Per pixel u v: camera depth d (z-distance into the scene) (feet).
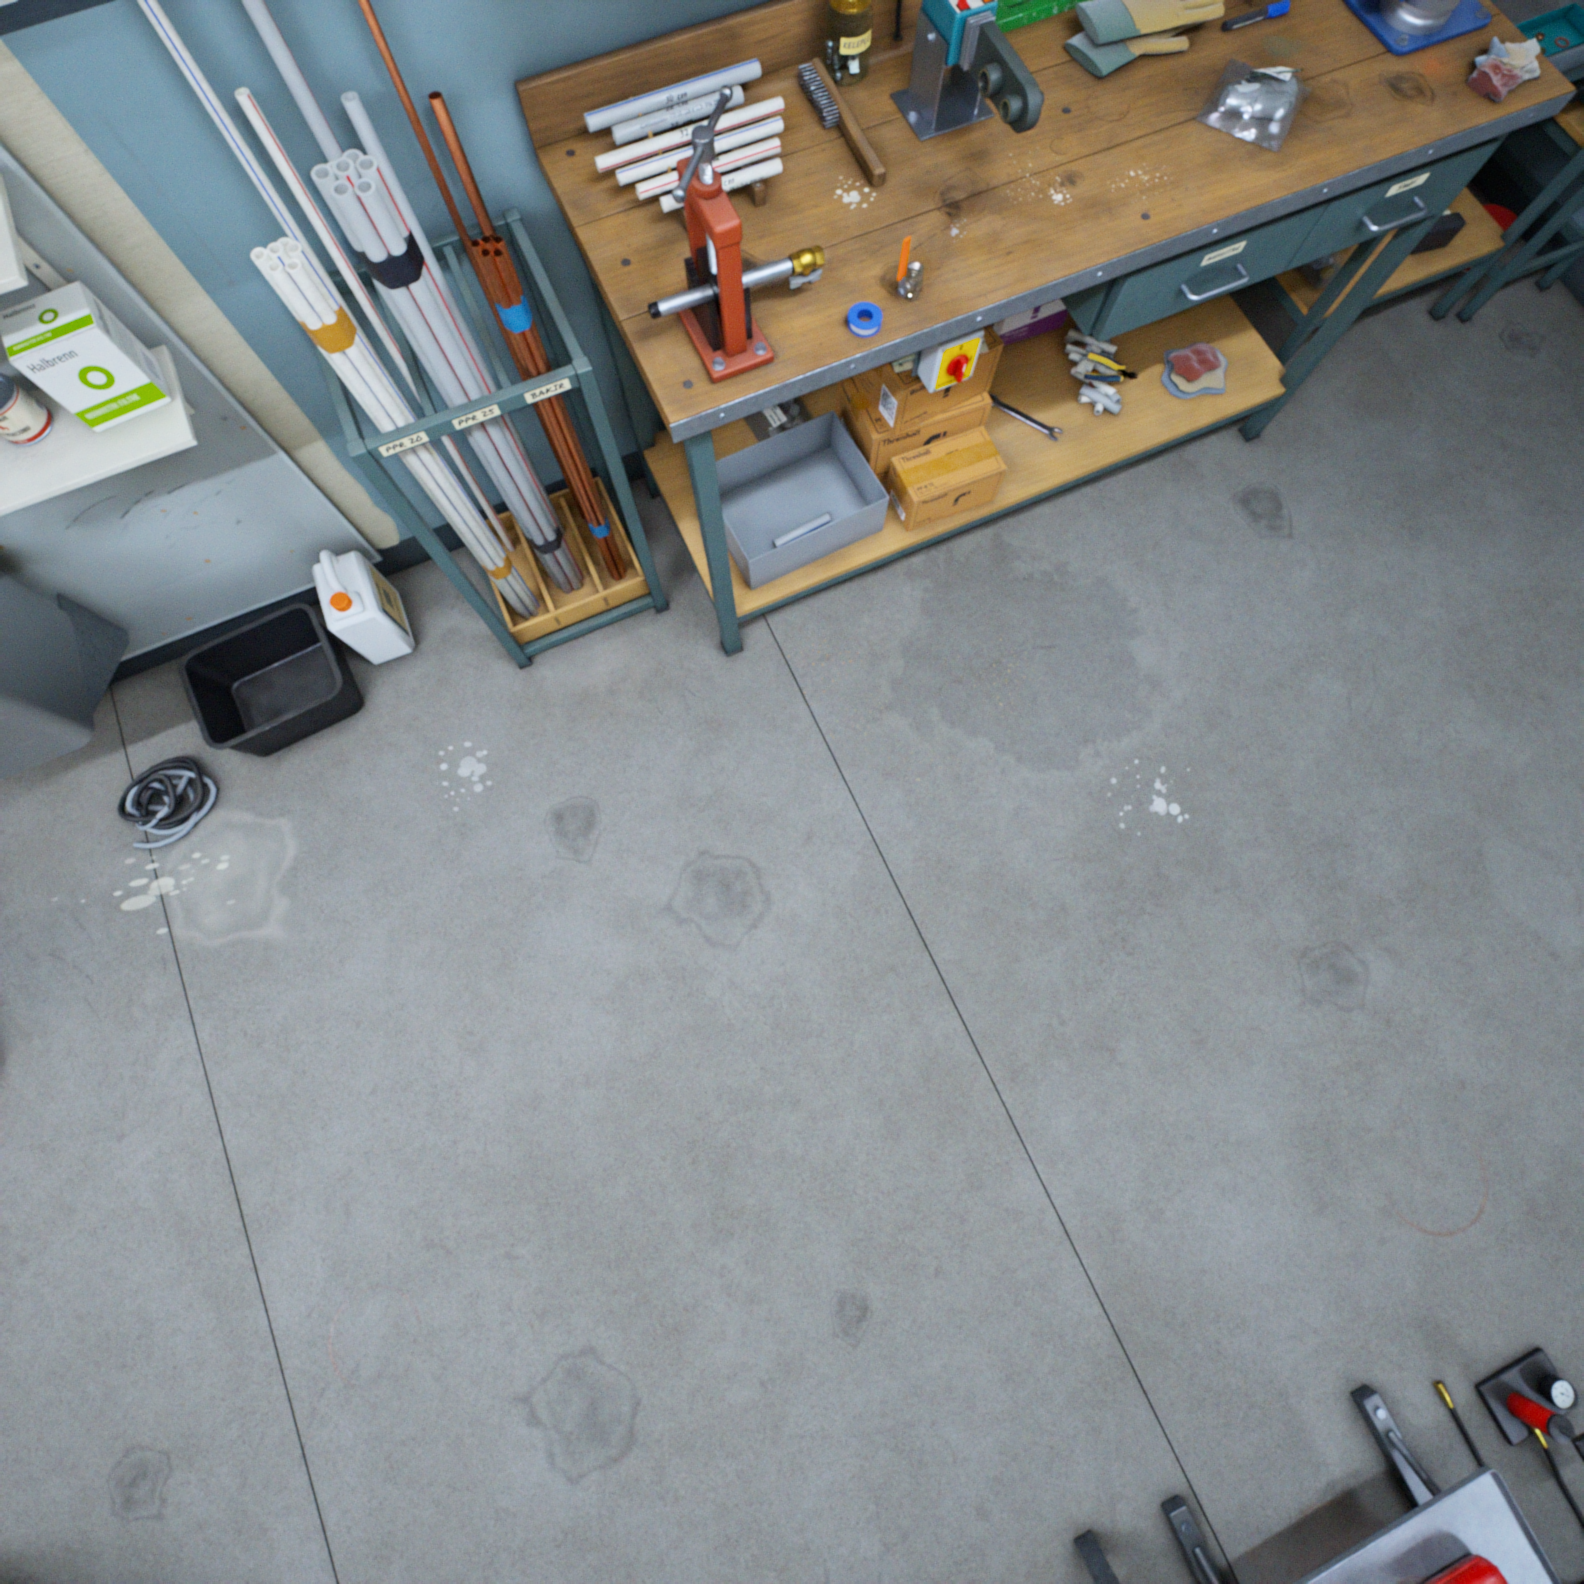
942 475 5.960
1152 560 6.915
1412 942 6.067
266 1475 5.151
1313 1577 4.192
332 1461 5.174
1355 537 6.982
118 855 6.216
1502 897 6.159
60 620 5.306
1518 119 4.403
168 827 6.191
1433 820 6.317
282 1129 5.701
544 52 3.924
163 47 3.323
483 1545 5.058
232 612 6.370
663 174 4.060
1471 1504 4.304
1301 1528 5.090
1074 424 6.548
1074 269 4.030
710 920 6.098
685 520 6.302
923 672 6.635
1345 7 4.542
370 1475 5.155
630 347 3.977
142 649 6.309
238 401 4.844
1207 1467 5.179
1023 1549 5.061
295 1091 5.768
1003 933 6.079
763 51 4.268
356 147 3.947
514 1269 5.473
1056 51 4.436
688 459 4.348
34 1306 5.399
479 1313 5.402
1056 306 6.535
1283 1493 5.141
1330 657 6.682
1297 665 6.662
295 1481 5.144
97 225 3.772
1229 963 6.024
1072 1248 5.516
